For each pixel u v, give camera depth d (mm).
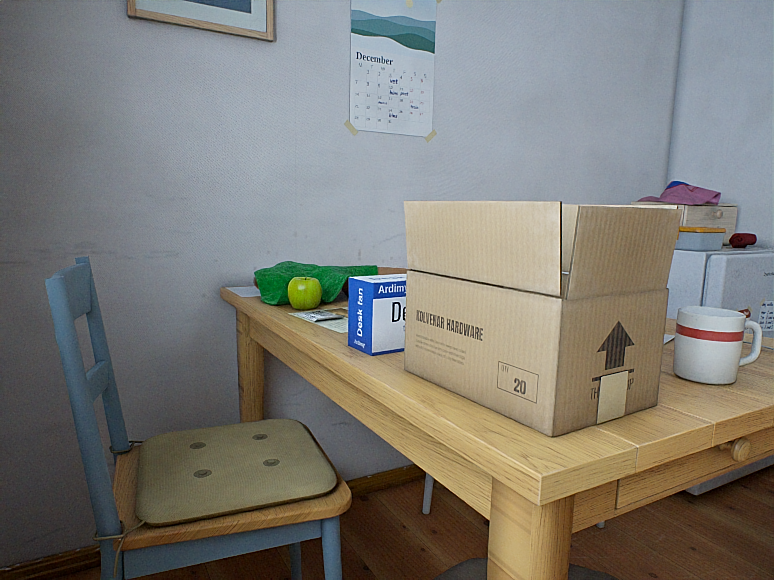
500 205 578
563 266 752
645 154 2337
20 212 1268
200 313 1505
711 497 1886
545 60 1985
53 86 1264
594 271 546
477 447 549
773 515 1782
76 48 1275
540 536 548
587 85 2108
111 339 1403
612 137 2220
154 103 1373
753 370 813
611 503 631
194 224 1463
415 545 1579
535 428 570
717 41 2214
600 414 588
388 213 1754
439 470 707
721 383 735
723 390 717
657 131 2354
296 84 1545
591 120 2146
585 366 565
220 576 1428
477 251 621
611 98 2184
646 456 550
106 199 1351
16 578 1366
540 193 2069
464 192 1891
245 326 1461
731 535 1665
